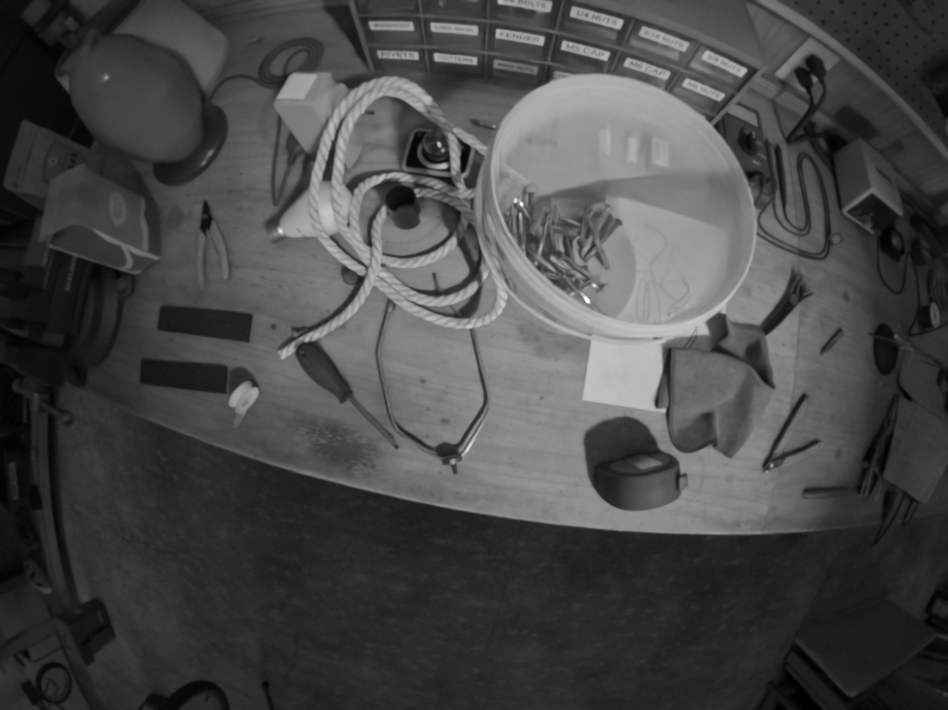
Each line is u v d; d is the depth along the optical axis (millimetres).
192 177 409
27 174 261
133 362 402
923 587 1200
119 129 261
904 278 408
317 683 1226
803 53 309
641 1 249
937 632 897
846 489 382
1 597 760
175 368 397
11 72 186
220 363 402
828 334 405
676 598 1251
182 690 716
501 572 1263
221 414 399
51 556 1086
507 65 379
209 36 380
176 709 627
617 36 310
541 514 394
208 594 1247
